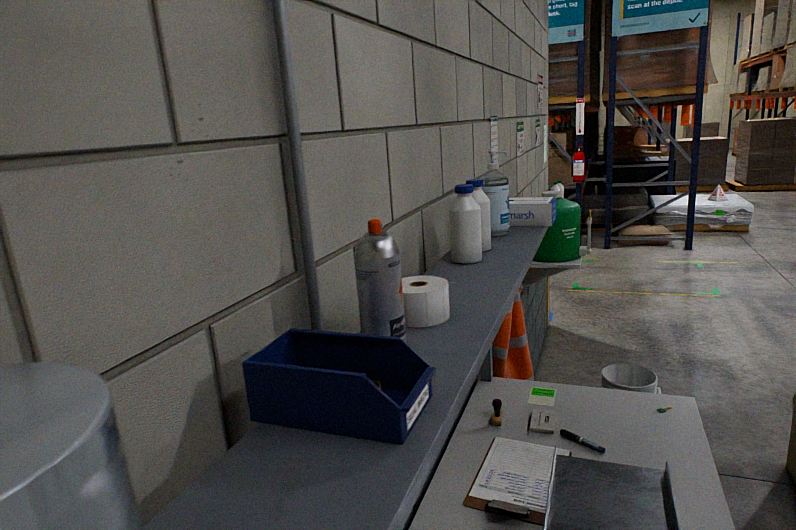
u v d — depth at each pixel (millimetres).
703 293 5290
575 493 1031
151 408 551
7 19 409
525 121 3094
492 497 1357
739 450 2884
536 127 3567
